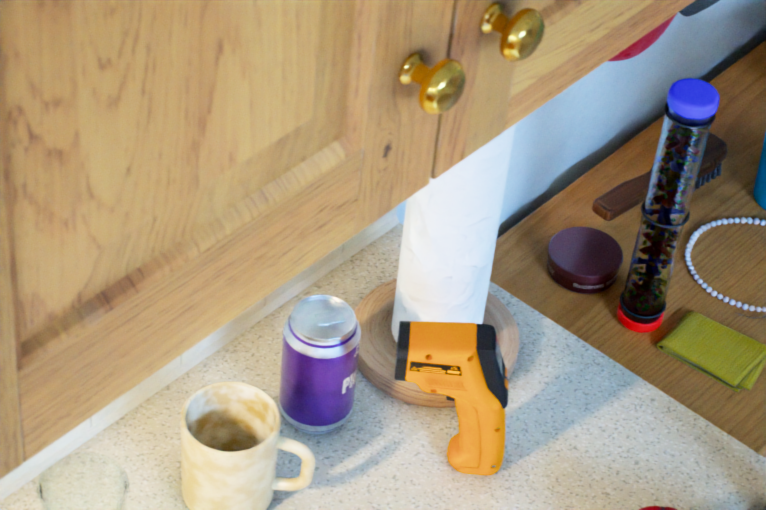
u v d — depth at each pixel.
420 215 1.608
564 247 2.022
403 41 1.056
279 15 0.950
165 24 0.882
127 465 1.621
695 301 2.020
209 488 1.547
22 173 0.867
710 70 2.347
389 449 1.658
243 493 1.552
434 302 1.661
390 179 1.128
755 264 2.071
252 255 1.049
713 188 2.162
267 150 1.010
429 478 1.637
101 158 0.897
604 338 1.967
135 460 1.626
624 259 2.060
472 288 1.657
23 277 0.910
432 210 1.594
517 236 2.074
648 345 1.965
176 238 0.996
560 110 2.069
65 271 0.926
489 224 1.613
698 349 1.954
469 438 1.612
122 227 0.940
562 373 1.744
